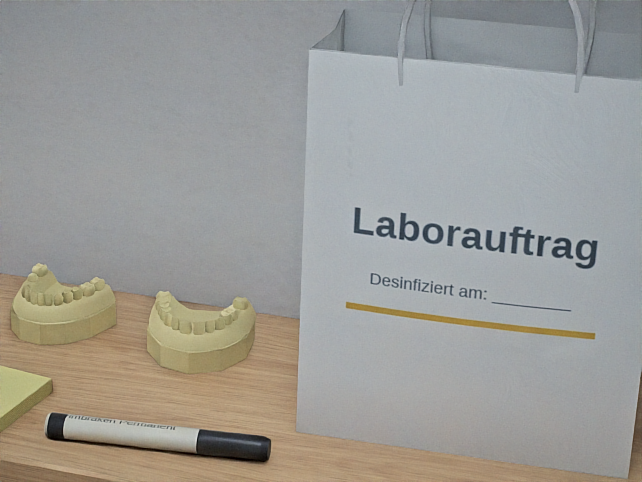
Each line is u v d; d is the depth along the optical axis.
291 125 1.078
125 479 0.927
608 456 0.941
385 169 0.905
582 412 0.933
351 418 0.970
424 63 0.880
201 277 1.141
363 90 0.893
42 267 1.115
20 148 1.142
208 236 1.127
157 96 1.098
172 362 1.049
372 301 0.935
